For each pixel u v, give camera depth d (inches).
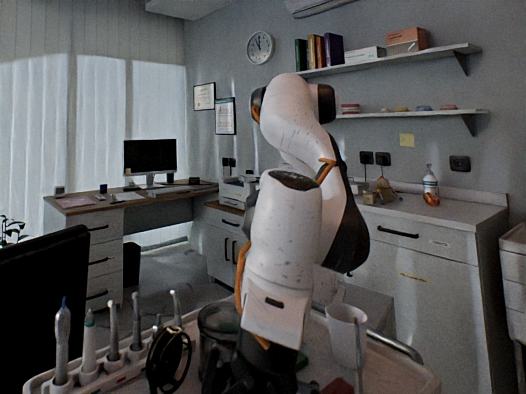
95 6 131.07
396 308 60.59
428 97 73.86
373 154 82.97
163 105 144.98
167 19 150.97
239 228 96.34
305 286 15.68
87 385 20.65
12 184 109.05
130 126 135.22
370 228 64.96
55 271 38.02
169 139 125.89
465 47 62.72
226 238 99.45
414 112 68.46
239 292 16.81
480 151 66.16
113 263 92.30
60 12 123.46
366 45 85.62
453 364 53.48
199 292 101.39
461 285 53.10
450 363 53.80
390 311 37.91
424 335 56.88
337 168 22.27
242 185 99.66
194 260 125.85
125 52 136.85
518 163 61.64
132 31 139.87
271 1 112.54
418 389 21.11
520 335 48.37
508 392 53.54
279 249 15.87
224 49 131.30
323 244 18.41
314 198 16.39
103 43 131.74
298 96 26.65
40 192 113.68
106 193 110.76
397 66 79.36
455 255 53.90
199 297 98.41
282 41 107.93
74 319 40.25
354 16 88.58
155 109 142.39
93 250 89.50
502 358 53.47
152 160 122.23
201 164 140.01
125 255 105.45
